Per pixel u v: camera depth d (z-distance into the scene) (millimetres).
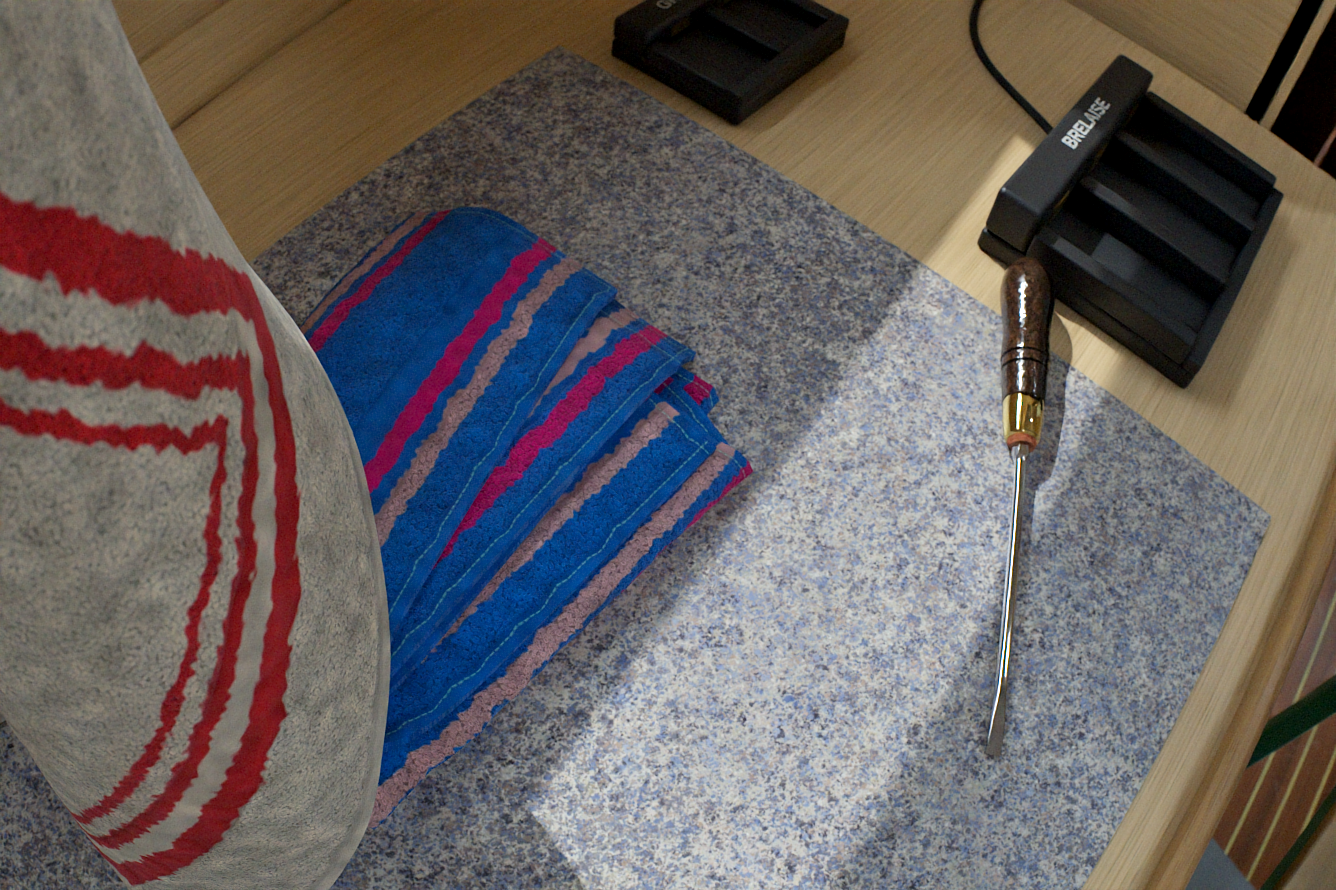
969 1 712
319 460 260
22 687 206
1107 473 506
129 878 326
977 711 438
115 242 163
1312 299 592
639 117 608
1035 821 413
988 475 500
